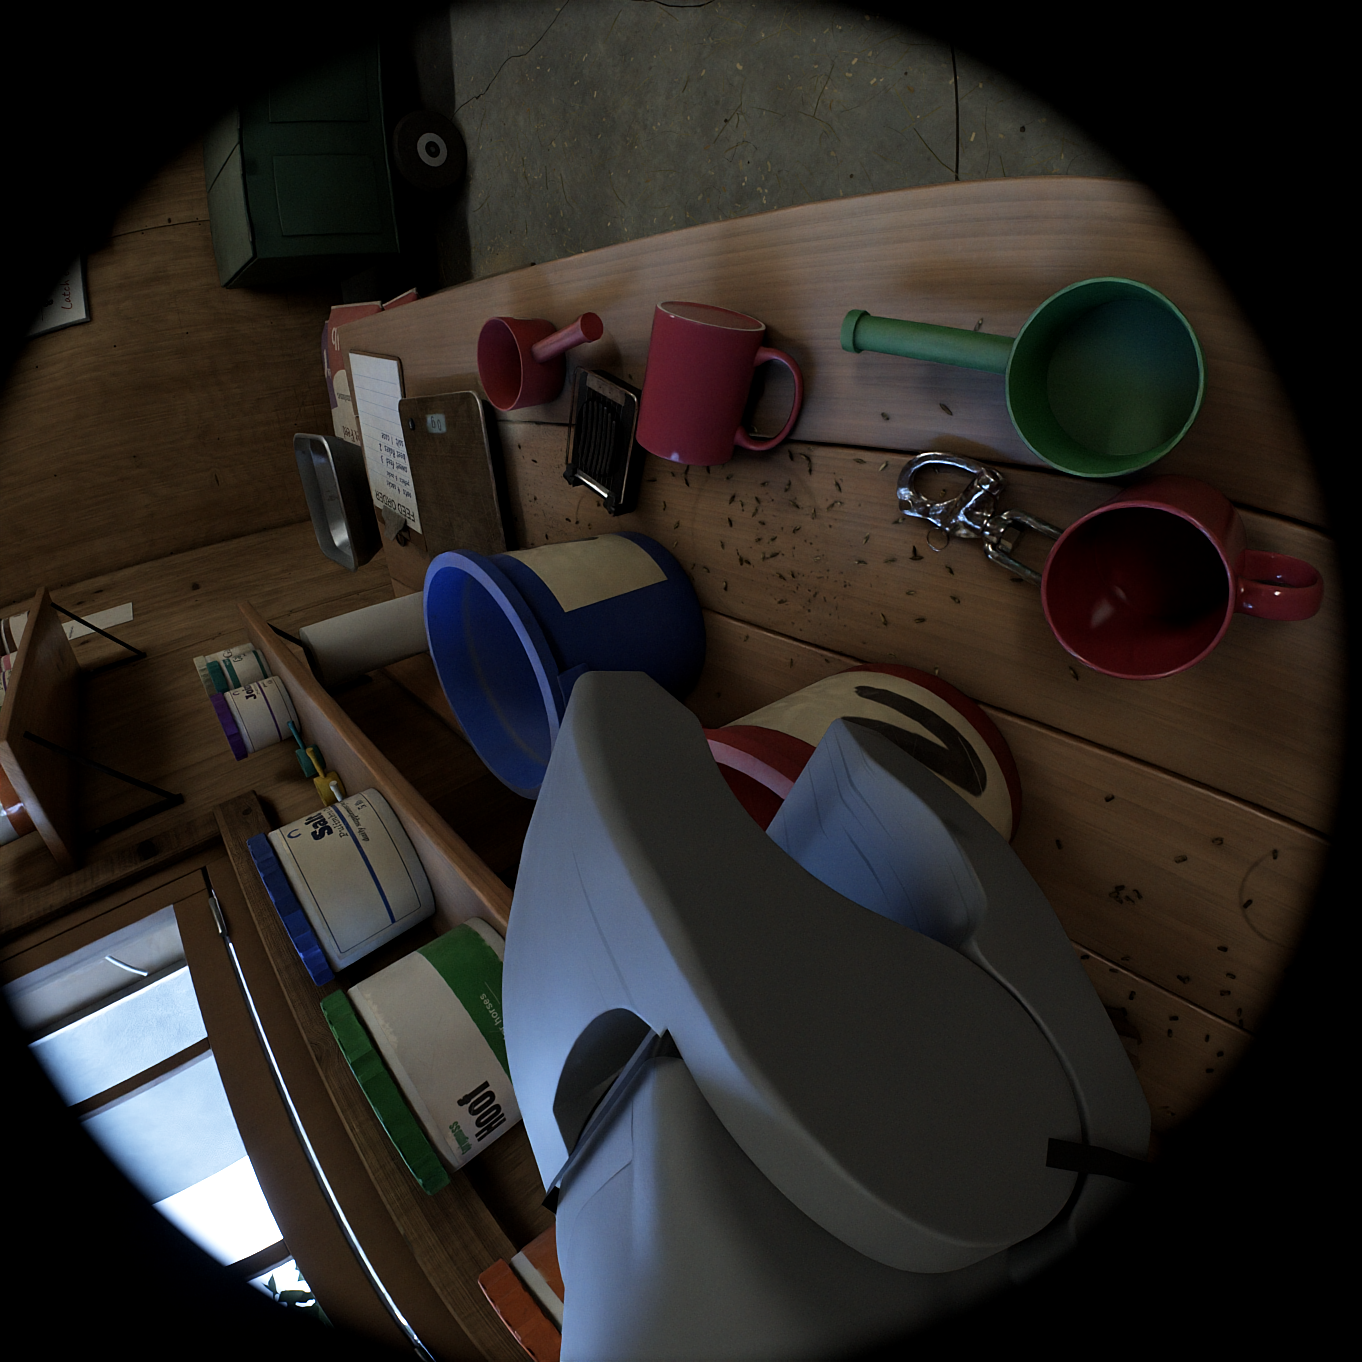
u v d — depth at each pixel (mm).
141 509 2173
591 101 1496
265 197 1607
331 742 741
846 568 467
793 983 74
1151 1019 392
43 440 1860
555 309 604
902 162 1041
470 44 1723
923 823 122
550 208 1767
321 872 529
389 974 425
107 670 1351
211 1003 589
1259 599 220
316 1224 411
